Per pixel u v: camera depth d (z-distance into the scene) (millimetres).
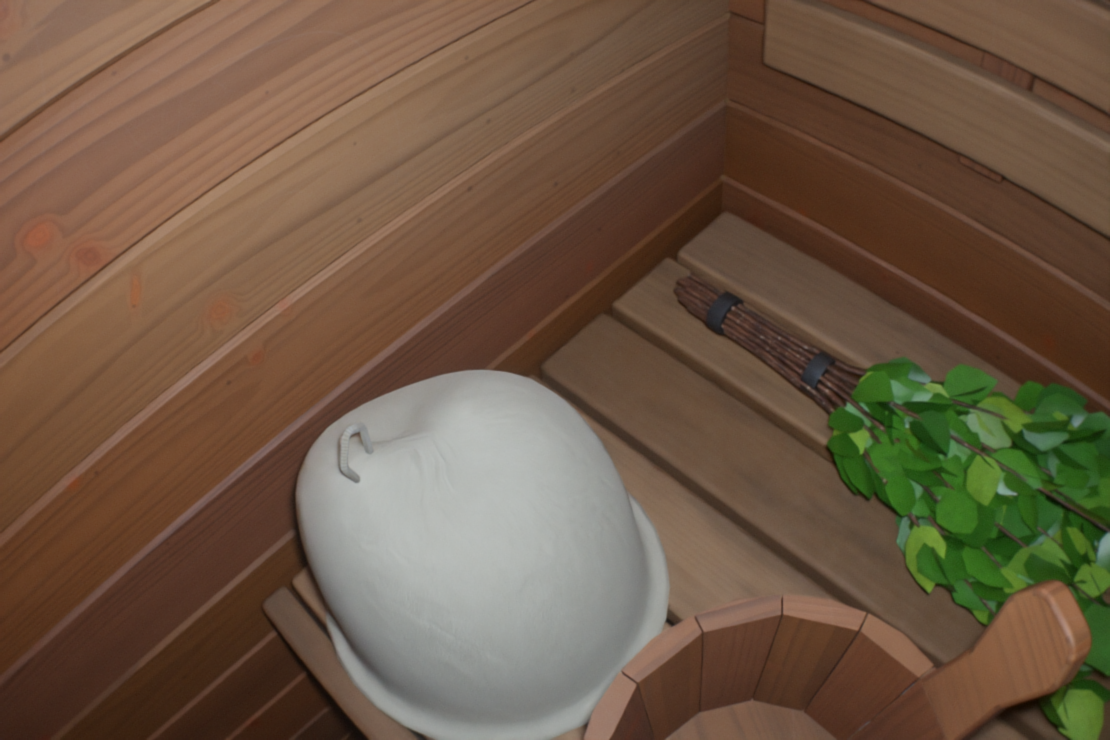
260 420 494
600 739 348
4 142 279
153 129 335
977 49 472
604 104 580
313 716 751
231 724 646
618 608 461
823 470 585
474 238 558
